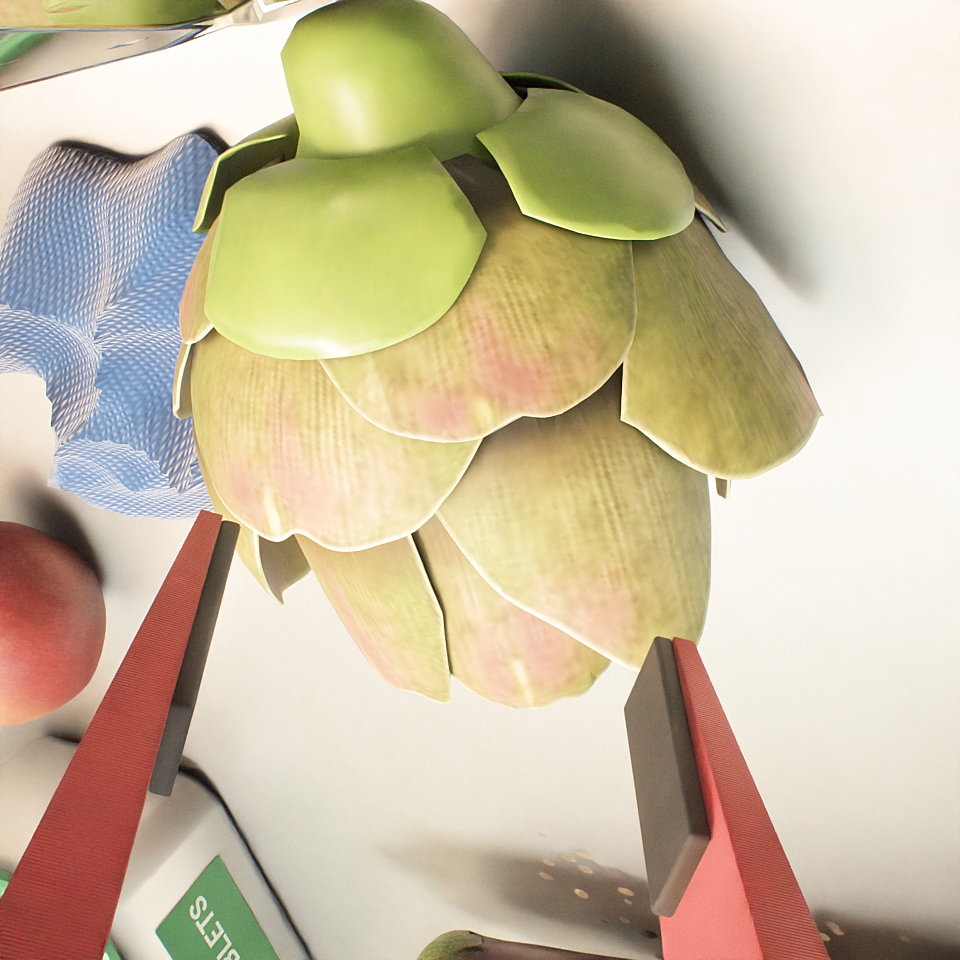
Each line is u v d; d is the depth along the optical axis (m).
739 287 0.257
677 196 0.242
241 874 0.537
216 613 0.144
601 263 0.229
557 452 0.232
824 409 0.294
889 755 0.339
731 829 0.135
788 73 0.257
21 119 0.378
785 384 0.253
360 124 0.235
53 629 0.453
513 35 0.284
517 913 0.468
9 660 0.447
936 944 0.368
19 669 0.449
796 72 0.256
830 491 0.305
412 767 0.452
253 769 0.508
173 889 0.511
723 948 0.128
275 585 0.295
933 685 0.320
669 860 0.141
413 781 0.456
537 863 0.445
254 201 0.233
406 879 0.494
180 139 0.343
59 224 0.360
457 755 0.435
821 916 0.386
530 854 0.444
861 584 0.315
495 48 0.288
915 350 0.275
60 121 0.370
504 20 0.283
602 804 0.410
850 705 0.337
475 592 0.254
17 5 0.200
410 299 0.222
